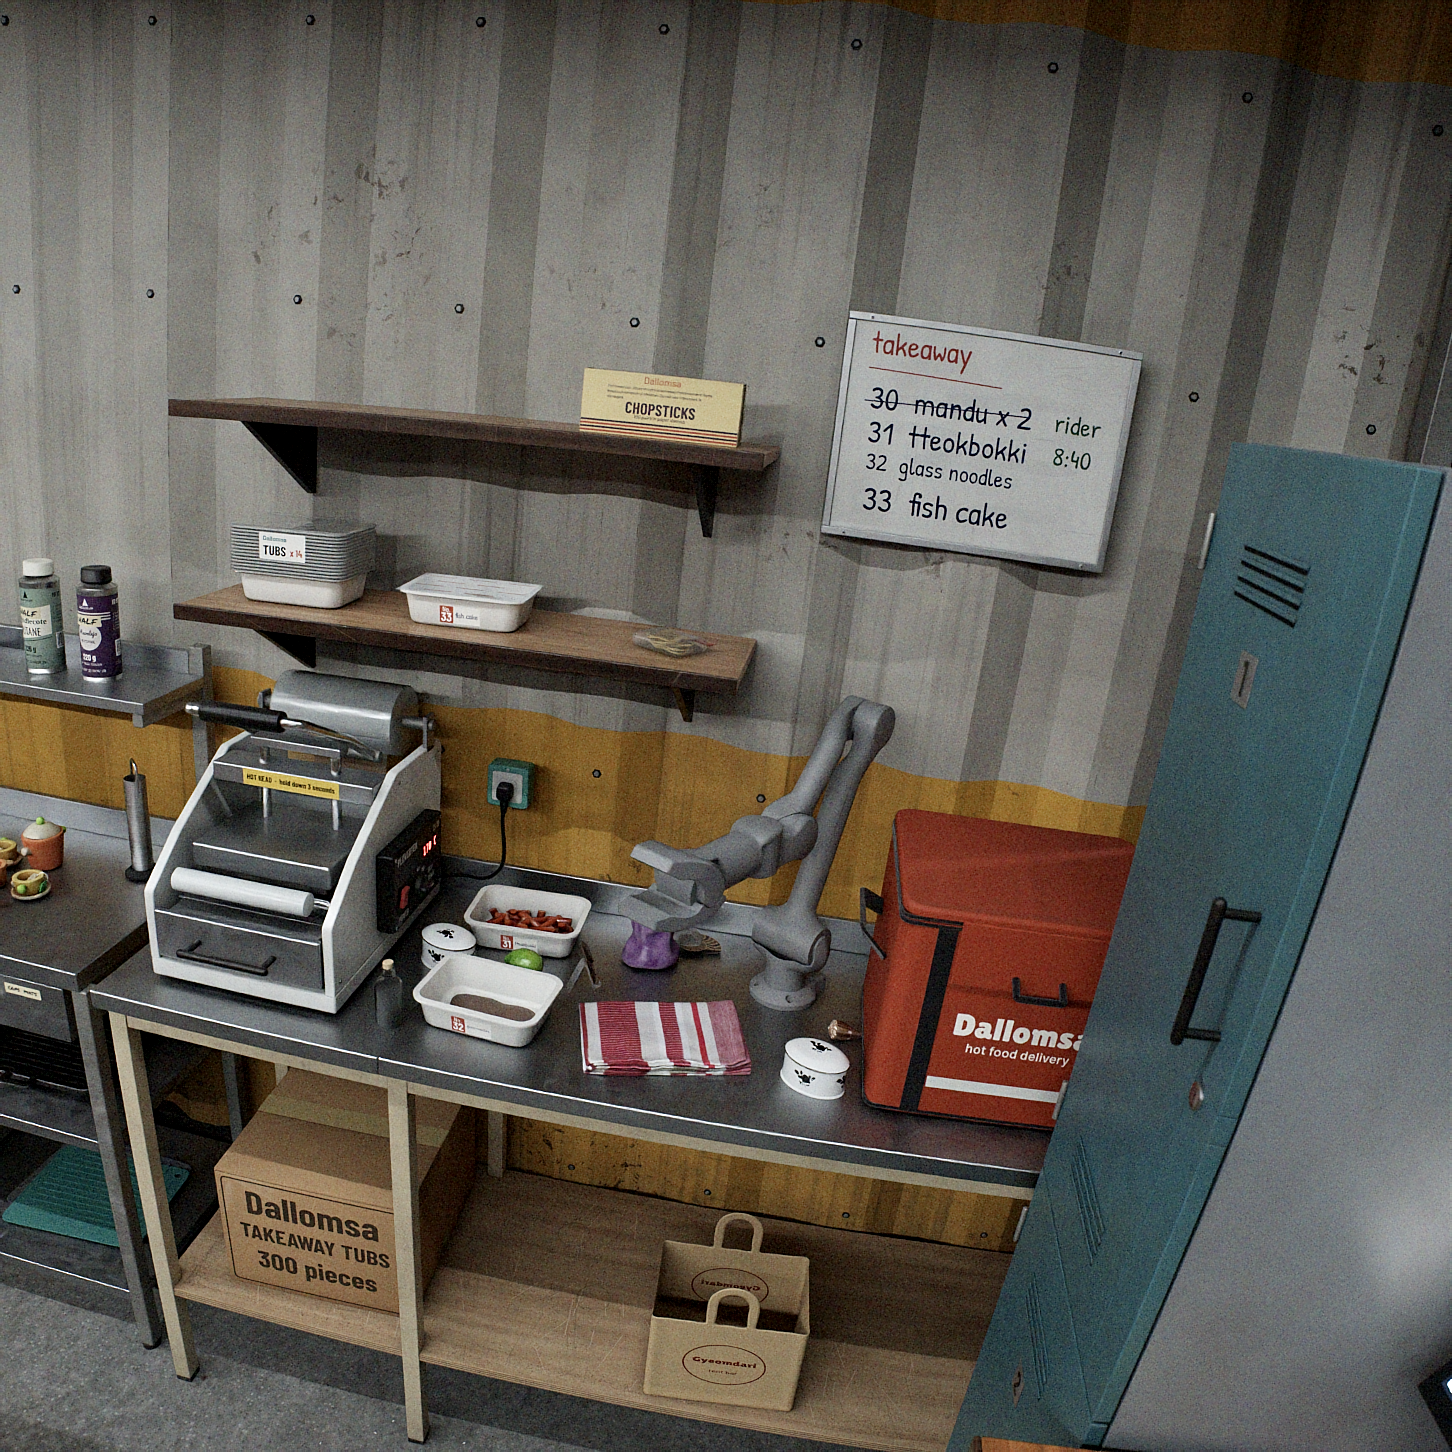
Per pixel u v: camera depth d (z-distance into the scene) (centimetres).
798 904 158.9
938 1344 173.6
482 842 185.9
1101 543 151.8
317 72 145.4
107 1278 175.1
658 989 161.6
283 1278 166.3
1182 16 131.6
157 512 171.6
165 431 166.8
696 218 148.2
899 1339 174.1
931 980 130.8
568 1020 150.9
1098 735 163.4
